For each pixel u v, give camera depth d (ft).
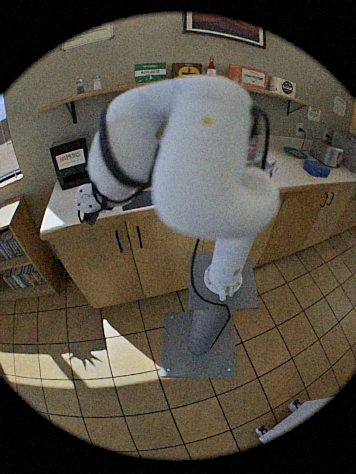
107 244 3.157
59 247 2.879
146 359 3.916
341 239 6.406
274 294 5.009
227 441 2.338
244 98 0.522
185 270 4.289
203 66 3.035
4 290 4.499
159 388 3.420
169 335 4.314
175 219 0.550
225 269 1.791
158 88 0.604
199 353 3.866
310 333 4.042
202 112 0.506
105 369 3.656
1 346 3.418
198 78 0.516
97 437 2.297
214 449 2.203
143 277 4.037
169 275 4.246
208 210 0.521
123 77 2.857
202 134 0.504
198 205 0.518
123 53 2.458
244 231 0.576
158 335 4.348
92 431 2.400
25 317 4.295
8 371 2.936
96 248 3.142
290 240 4.910
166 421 2.823
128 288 4.163
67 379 3.309
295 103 3.995
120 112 0.674
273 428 2.146
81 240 2.935
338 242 6.294
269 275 5.457
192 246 3.807
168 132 0.570
